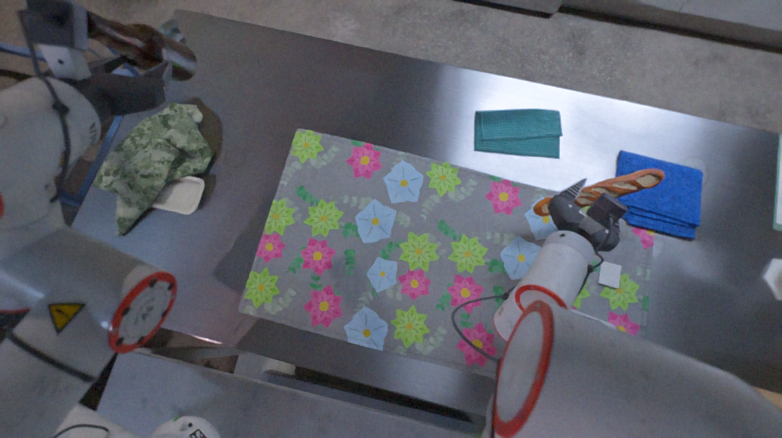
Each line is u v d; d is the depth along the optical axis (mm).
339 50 1038
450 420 1337
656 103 1937
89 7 2141
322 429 781
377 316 850
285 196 928
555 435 301
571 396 296
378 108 989
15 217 352
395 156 952
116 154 957
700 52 2013
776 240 885
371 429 780
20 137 340
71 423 621
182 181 938
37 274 360
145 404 798
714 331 834
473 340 834
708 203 911
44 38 401
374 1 2127
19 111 351
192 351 1080
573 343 311
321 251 890
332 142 965
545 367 301
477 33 2062
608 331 332
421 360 825
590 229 695
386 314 851
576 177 932
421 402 1446
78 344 345
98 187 931
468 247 889
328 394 1364
